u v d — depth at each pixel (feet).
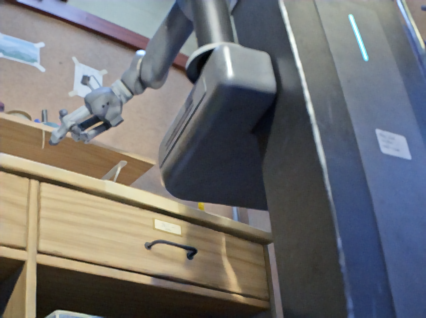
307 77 1.885
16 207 2.981
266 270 3.975
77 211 3.194
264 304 3.863
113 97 4.248
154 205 3.468
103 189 3.286
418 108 2.034
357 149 1.835
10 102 5.262
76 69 5.866
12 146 4.830
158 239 3.344
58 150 4.932
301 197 1.885
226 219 3.805
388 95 1.987
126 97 4.277
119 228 3.327
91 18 6.153
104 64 6.132
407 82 2.073
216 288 3.641
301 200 1.885
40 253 3.016
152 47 3.992
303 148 1.872
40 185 3.118
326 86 1.899
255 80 1.998
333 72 1.940
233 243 3.843
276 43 2.045
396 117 1.955
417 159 1.911
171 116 6.482
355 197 1.756
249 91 2.002
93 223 3.232
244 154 2.404
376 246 1.715
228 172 2.550
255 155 2.411
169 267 3.455
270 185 2.102
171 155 2.507
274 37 2.059
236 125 2.196
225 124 2.190
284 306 1.978
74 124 4.275
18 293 2.979
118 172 5.217
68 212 3.158
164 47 3.939
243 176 2.585
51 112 5.504
